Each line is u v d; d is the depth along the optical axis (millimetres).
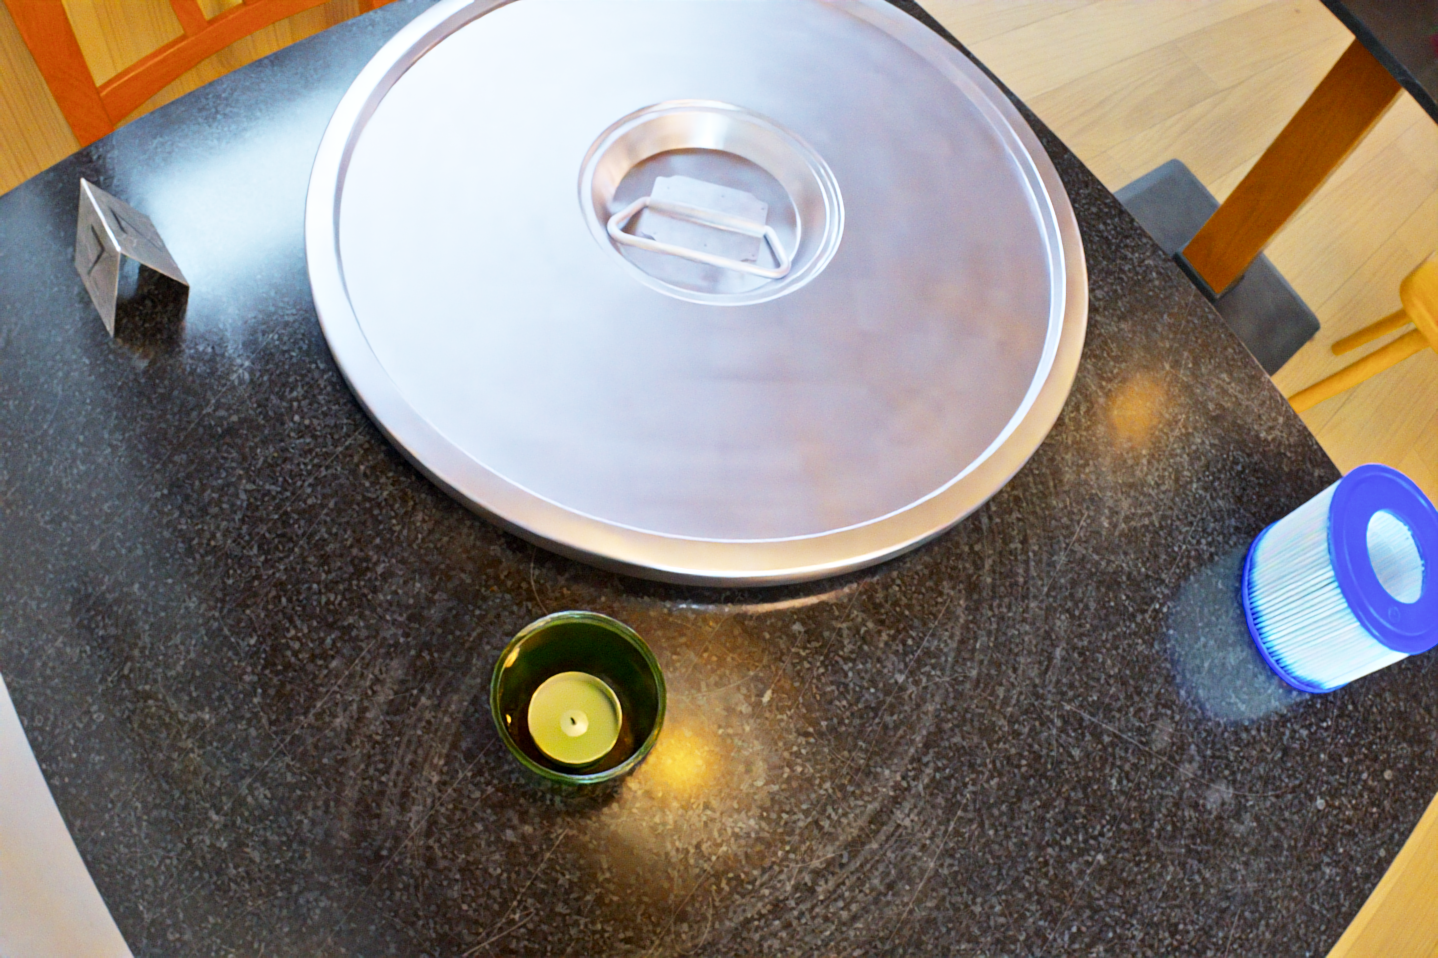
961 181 566
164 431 453
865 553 449
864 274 525
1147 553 508
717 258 523
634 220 542
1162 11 1966
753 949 401
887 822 432
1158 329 573
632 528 438
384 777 407
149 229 486
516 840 406
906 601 476
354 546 447
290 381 474
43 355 458
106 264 445
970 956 410
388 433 444
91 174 508
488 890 395
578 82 553
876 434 487
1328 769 471
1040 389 501
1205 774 461
